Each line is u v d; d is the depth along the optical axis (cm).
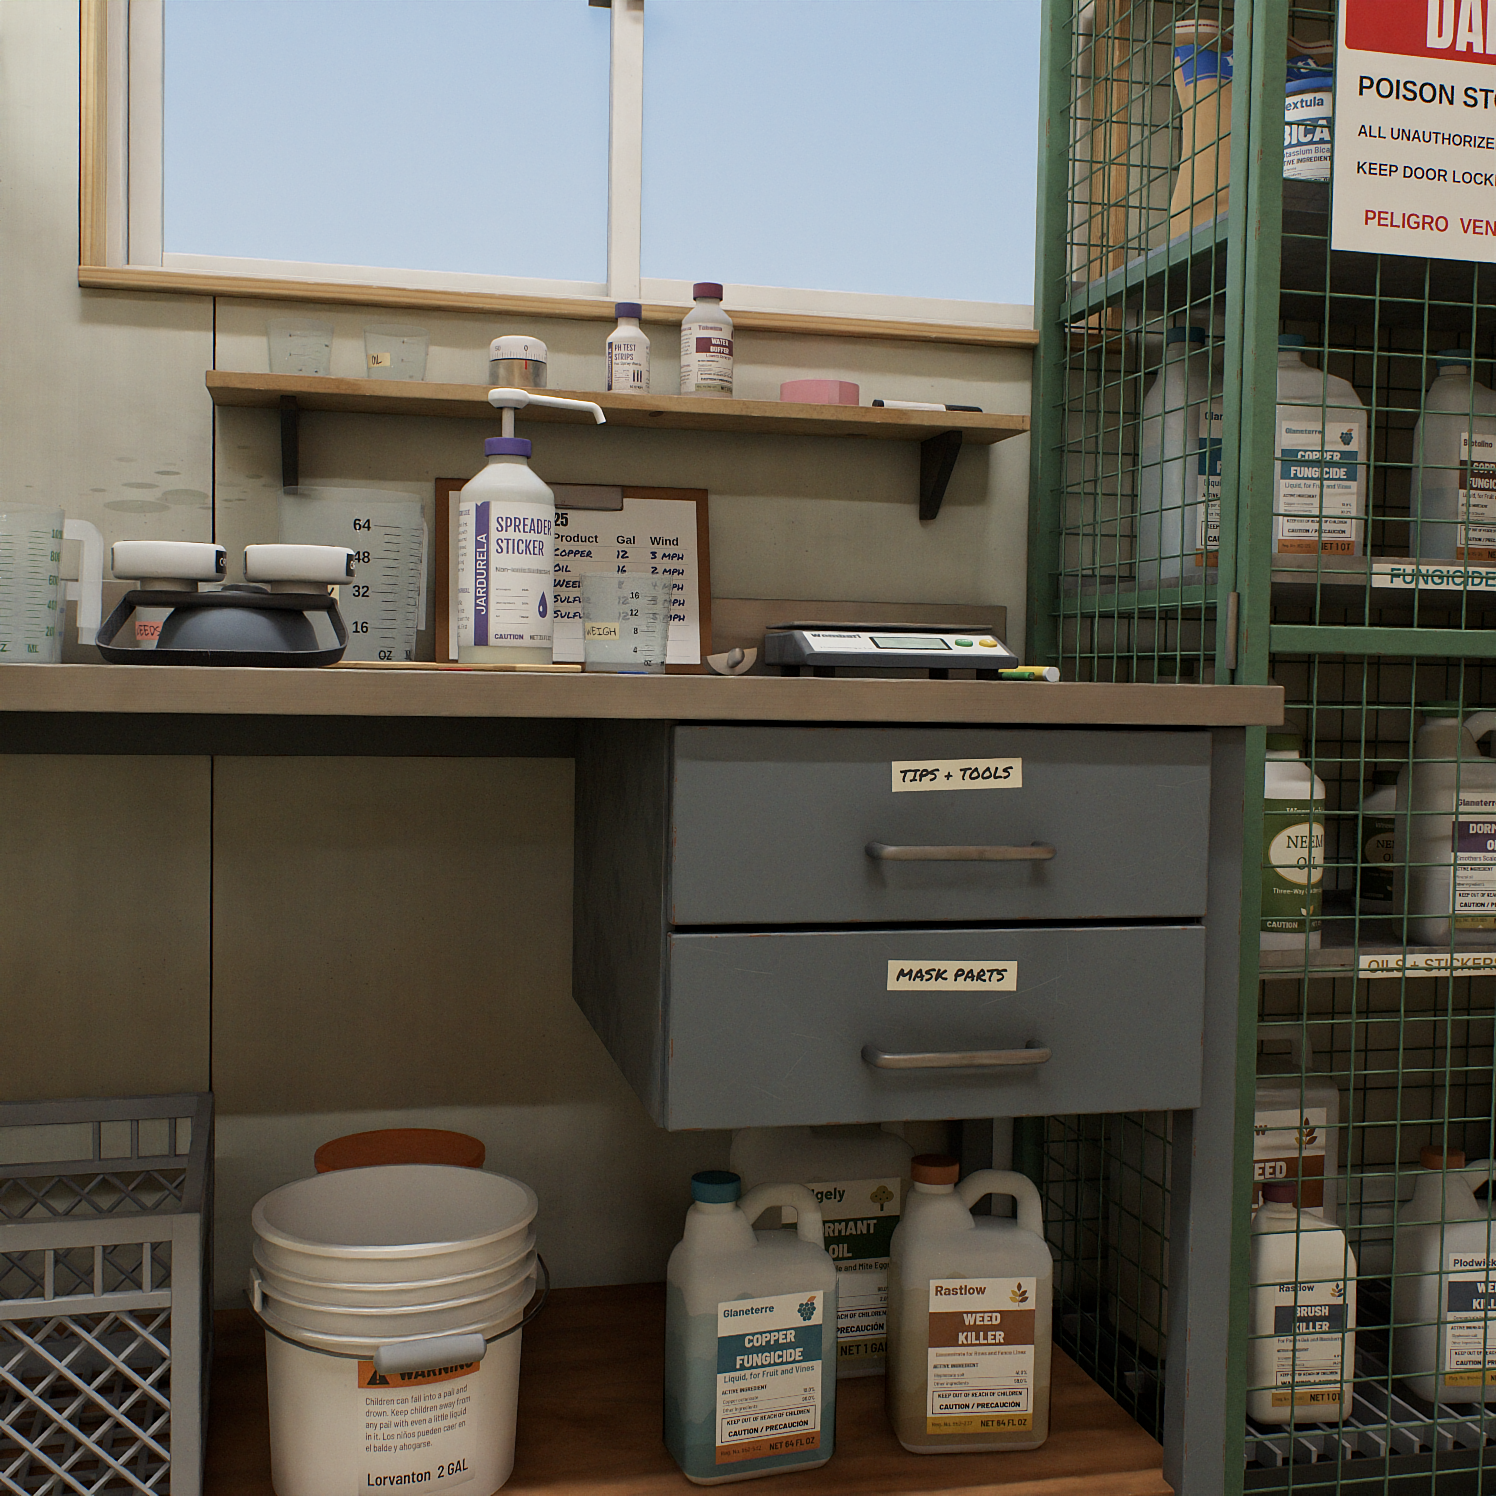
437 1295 138.8
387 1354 134.0
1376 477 215.9
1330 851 216.8
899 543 202.2
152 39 192.2
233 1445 153.0
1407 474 216.8
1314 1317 171.9
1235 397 156.9
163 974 185.6
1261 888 156.9
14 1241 130.4
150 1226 133.1
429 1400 139.3
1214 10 208.1
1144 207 205.4
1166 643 208.3
